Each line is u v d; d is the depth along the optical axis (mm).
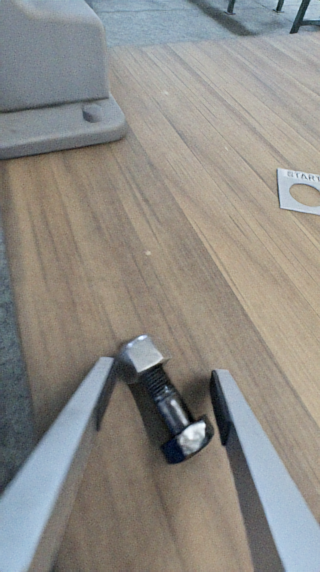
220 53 354
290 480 68
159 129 246
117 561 95
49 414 117
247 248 176
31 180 197
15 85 203
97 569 93
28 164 206
